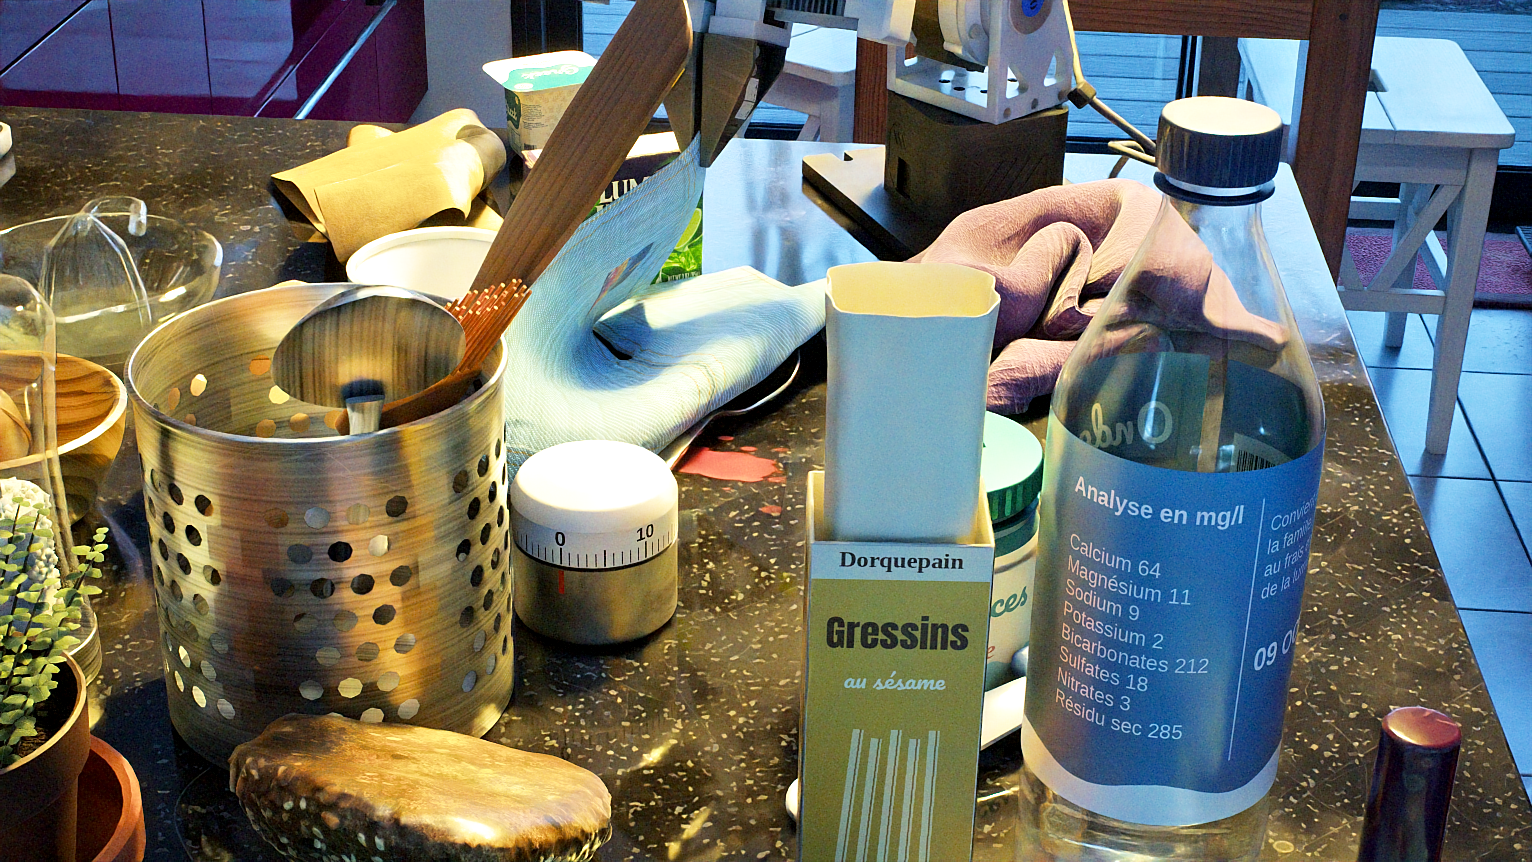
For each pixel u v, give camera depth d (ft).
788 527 3.052
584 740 2.598
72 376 3.115
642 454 2.794
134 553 2.953
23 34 6.727
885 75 8.294
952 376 1.962
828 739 2.114
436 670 2.495
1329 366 3.546
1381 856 2.092
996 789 2.531
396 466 2.357
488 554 2.516
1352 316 11.185
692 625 2.825
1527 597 8.805
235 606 2.412
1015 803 2.508
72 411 3.121
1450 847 2.454
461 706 2.545
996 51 3.790
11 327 3.571
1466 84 9.723
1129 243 3.471
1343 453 3.281
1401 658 2.792
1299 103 8.294
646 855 2.411
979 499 2.129
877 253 3.919
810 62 9.802
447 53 12.288
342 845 2.154
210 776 2.521
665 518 2.742
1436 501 9.488
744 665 2.746
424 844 2.121
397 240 3.558
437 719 2.523
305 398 2.263
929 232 3.922
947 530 2.032
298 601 2.395
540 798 2.271
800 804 2.156
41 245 3.872
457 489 2.737
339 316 2.166
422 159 3.791
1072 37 4.024
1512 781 2.565
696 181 3.436
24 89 6.756
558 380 3.243
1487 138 9.166
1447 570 8.977
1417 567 2.992
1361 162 9.335
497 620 2.754
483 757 2.389
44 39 6.899
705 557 2.976
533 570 2.746
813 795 2.143
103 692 2.665
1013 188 3.949
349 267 3.437
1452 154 9.291
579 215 2.374
